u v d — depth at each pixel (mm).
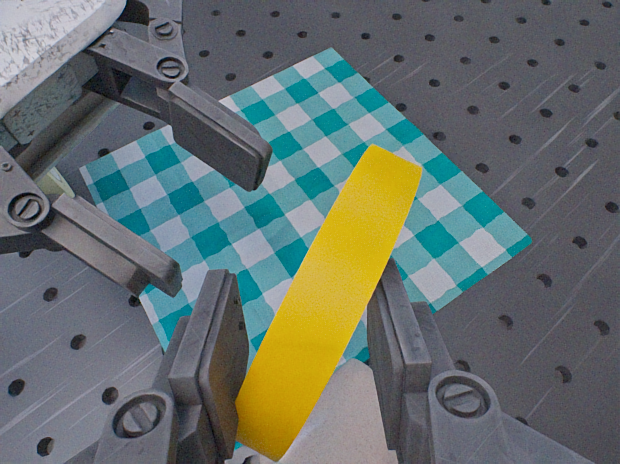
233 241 346
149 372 300
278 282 329
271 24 478
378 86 427
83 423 285
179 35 152
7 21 122
